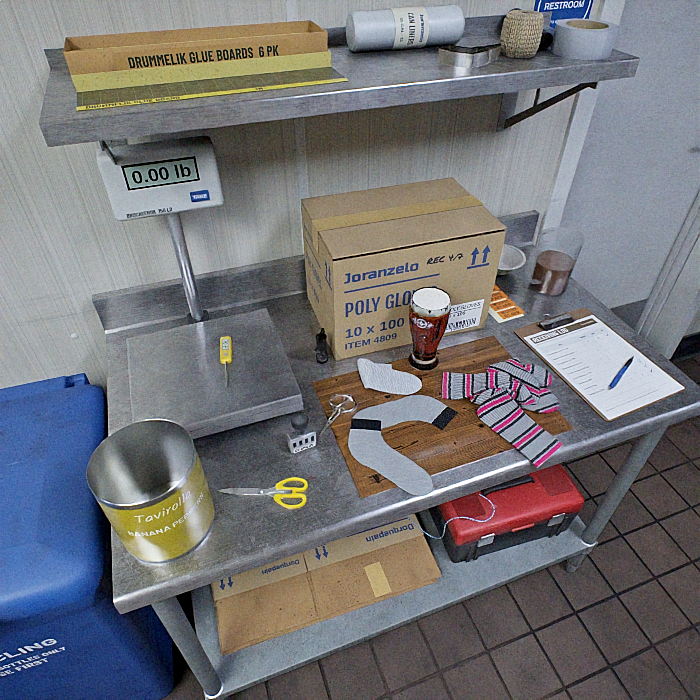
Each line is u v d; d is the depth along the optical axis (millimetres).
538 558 1555
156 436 877
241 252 1327
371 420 1069
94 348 1354
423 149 1323
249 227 1291
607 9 1242
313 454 1015
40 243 1141
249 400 1028
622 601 1659
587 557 1765
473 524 1440
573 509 1513
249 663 1345
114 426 1063
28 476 955
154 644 1275
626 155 1793
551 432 1055
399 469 985
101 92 842
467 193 1229
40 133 1011
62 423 1051
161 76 871
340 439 1039
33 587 822
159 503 752
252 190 1233
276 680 1492
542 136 1425
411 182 1372
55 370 1355
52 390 1148
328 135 1213
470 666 1521
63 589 831
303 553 1524
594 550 1783
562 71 982
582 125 1431
